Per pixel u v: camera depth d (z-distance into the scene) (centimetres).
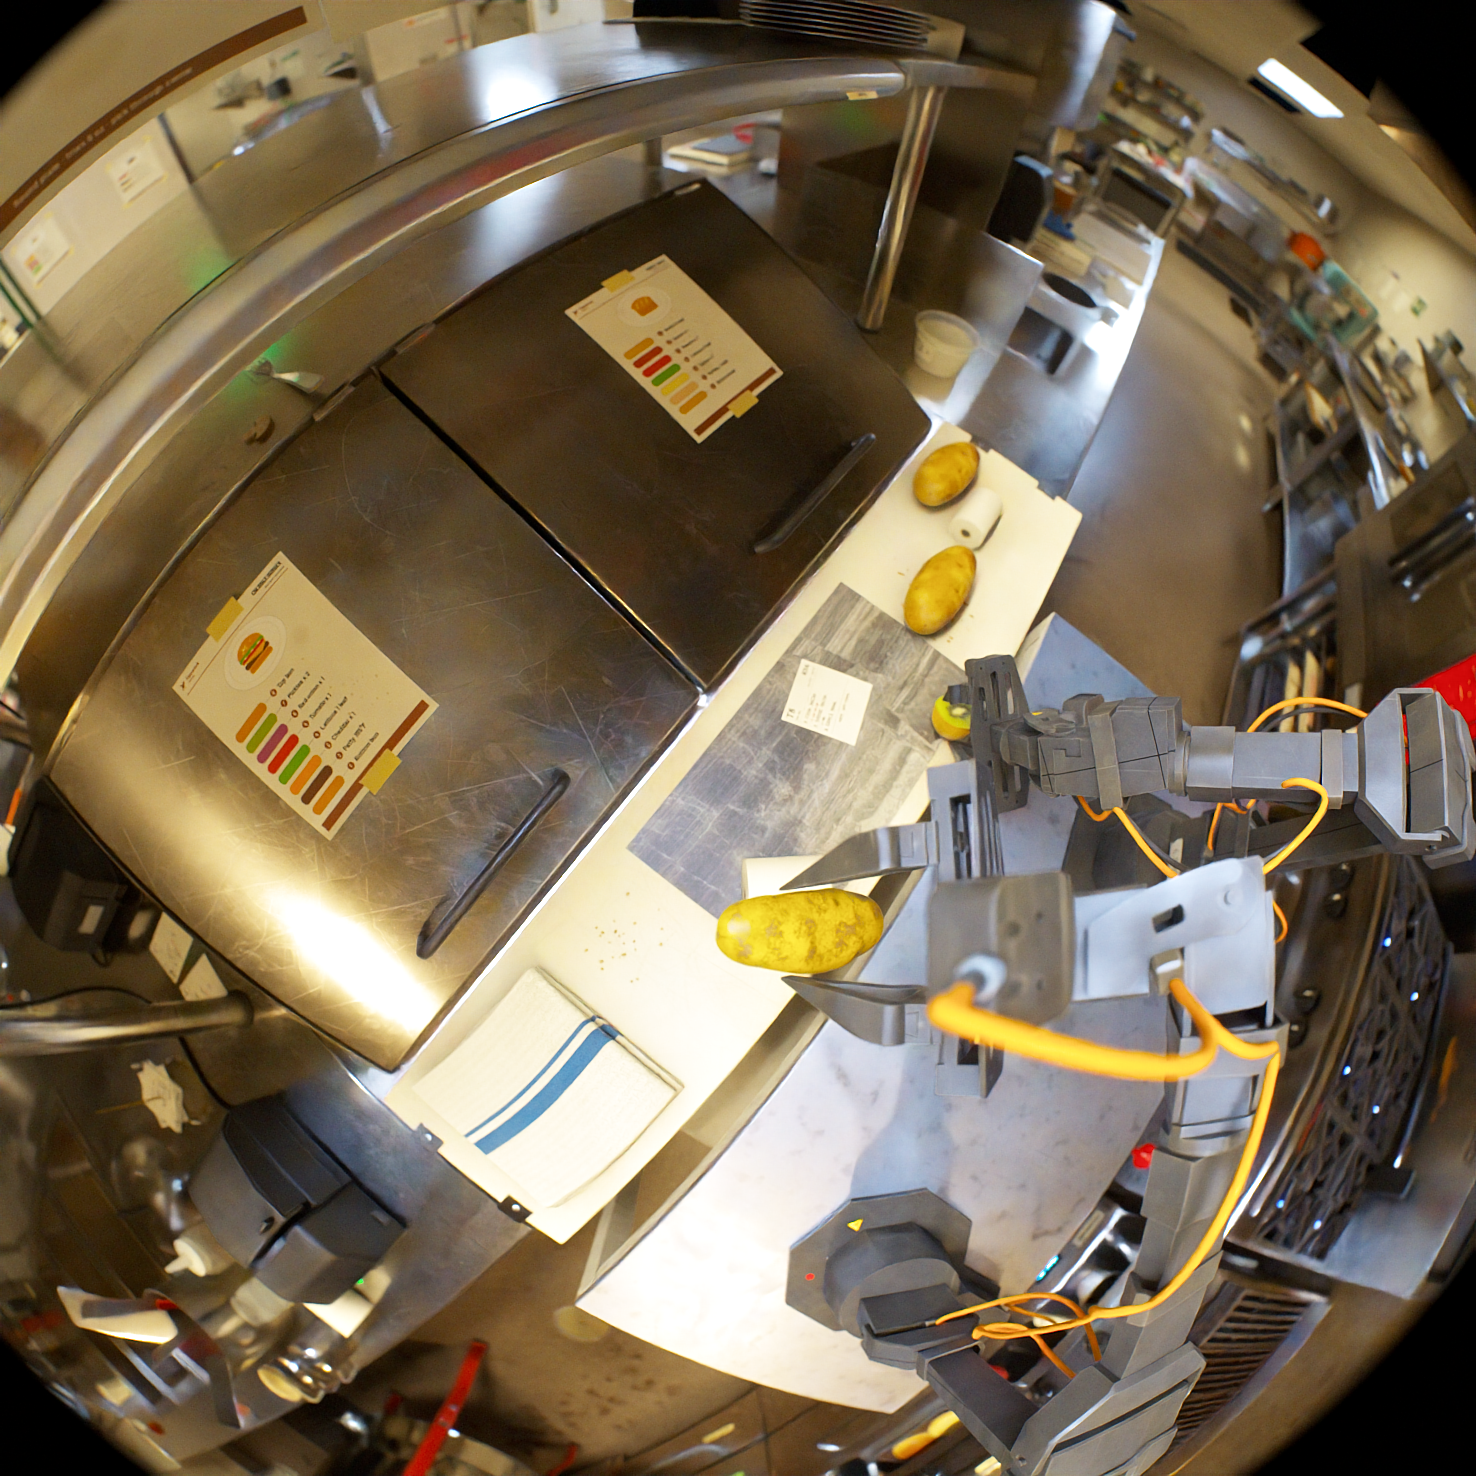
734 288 60.6
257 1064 50.1
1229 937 14.5
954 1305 30.3
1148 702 32.3
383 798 48.9
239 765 42.8
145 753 38.2
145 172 74.2
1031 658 63.1
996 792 50.3
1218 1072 12.7
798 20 26.5
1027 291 70.0
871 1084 48.5
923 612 61.3
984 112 60.3
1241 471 205.2
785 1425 65.8
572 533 55.0
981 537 66.4
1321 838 26.8
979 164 72.8
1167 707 30.3
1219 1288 34.3
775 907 27.9
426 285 48.7
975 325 83.0
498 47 33.0
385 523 47.5
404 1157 48.3
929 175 82.3
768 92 24.0
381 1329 38.4
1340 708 25.8
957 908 14.4
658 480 58.3
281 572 43.6
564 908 56.6
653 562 58.6
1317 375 173.1
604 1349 101.1
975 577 68.7
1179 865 28.2
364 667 47.6
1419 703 15.8
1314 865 27.7
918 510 71.5
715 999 54.2
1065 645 62.5
